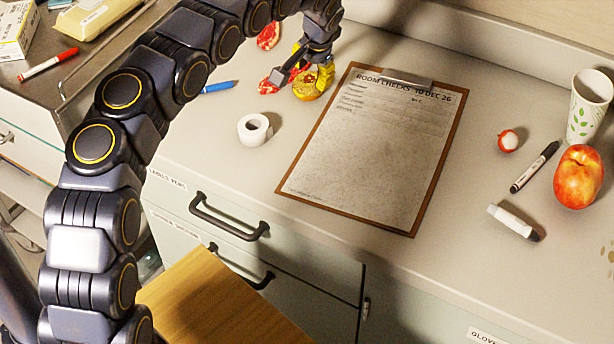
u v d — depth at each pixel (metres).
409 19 1.048
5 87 1.324
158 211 1.243
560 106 0.827
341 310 0.966
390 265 0.777
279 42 1.185
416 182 0.844
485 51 0.950
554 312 0.607
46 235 0.560
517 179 0.775
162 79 0.586
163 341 0.640
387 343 0.919
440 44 1.023
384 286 0.836
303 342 0.762
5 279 0.596
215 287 0.875
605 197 0.677
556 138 0.790
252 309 0.828
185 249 1.266
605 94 0.709
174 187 1.129
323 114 1.011
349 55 1.095
